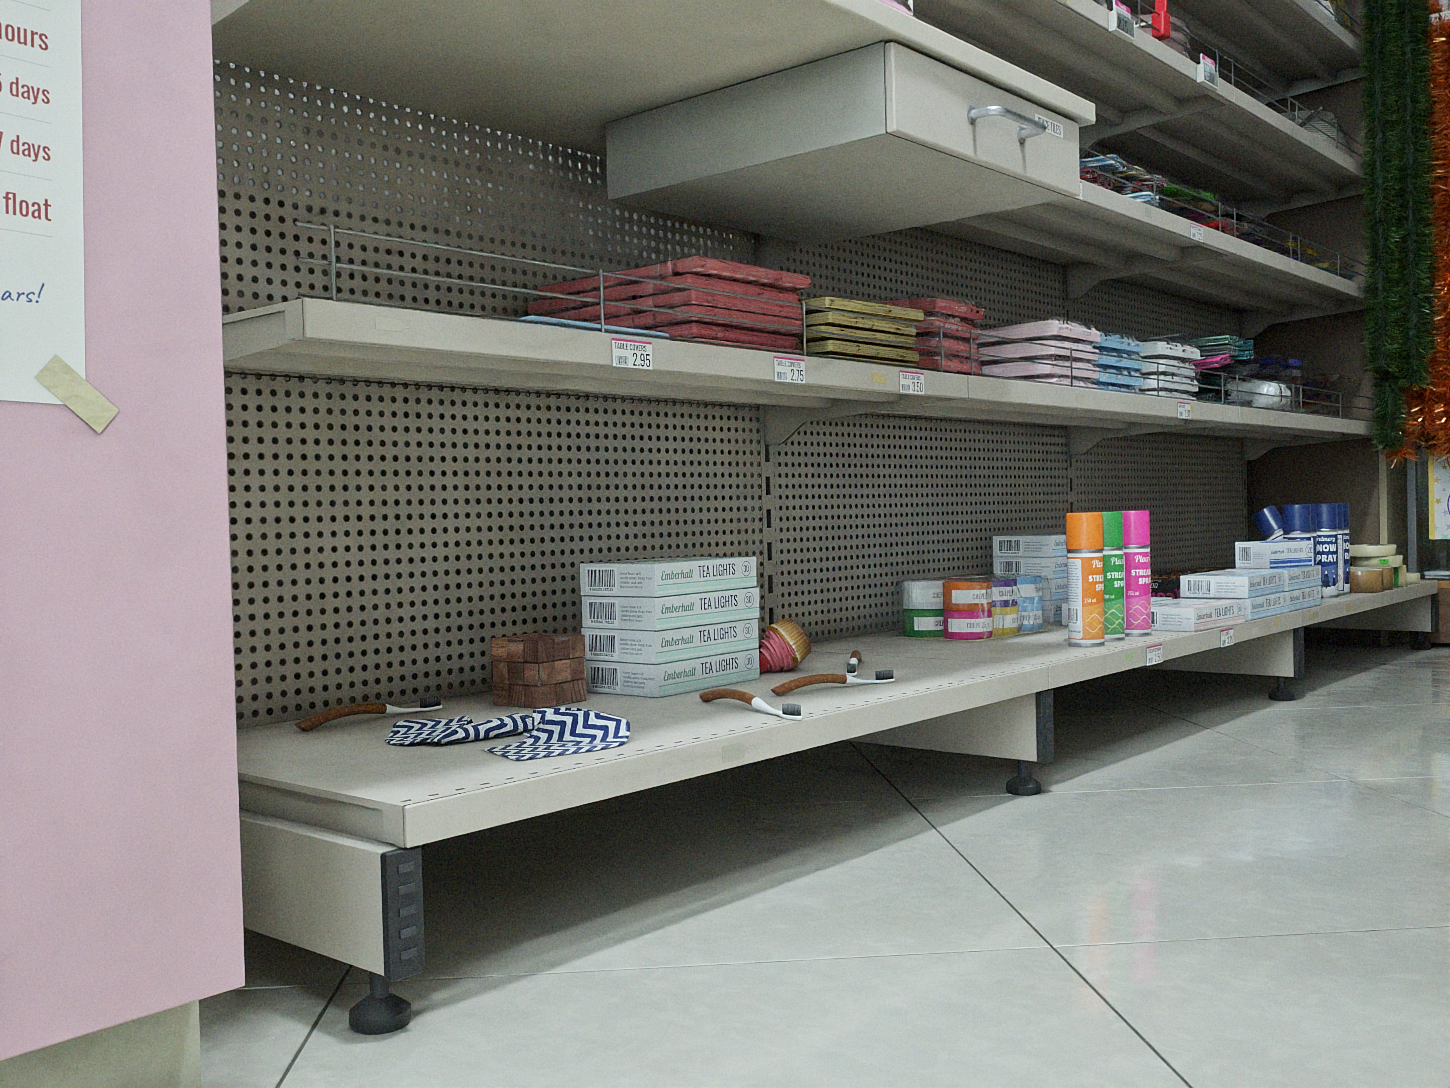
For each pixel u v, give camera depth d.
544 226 1.701
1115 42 2.273
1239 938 1.165
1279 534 2.783
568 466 1.731
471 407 1.612
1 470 0.724
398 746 1.251
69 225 0.751
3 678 0.725
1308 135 2.879
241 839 1.113
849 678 1.579
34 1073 0.794
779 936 1.202
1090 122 1.669
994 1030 0.975
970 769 1.940
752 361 1.463
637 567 1.542
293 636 1.431
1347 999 1.017
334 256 1.086
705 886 1.369
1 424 0.724
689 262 1.472
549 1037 0.983
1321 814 1.611
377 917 0.991
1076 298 2.780
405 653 1.539
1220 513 3.428
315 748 1.252
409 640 1.544
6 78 0.726
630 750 1.198
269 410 1.411
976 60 1.455
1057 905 1.274
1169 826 1.571
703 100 1.512
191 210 0.806
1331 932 1.177
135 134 0.780
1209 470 3.373
